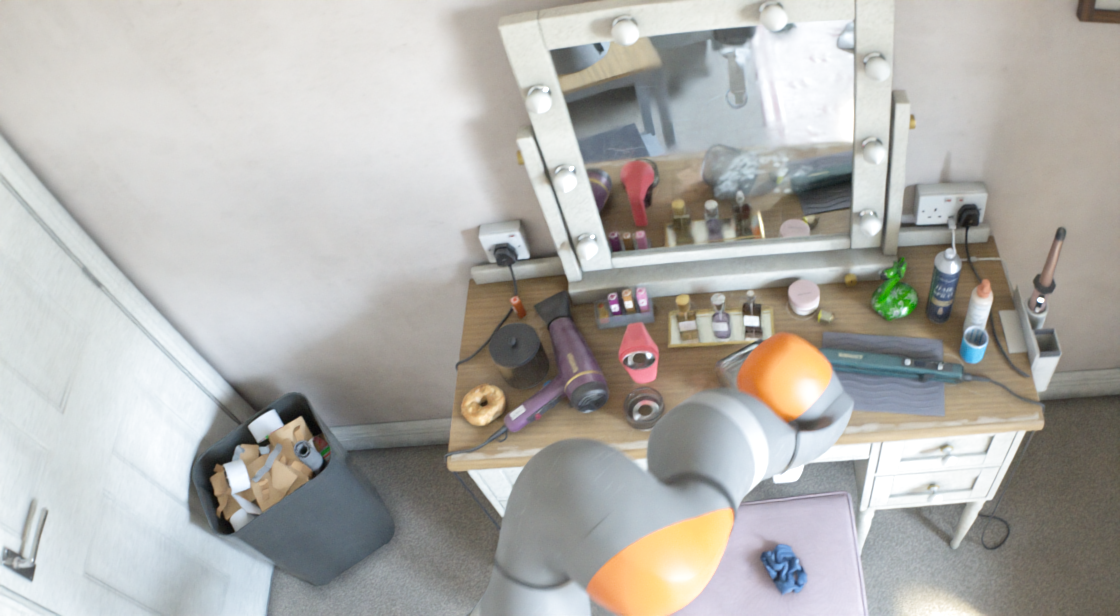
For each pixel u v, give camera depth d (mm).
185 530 2121
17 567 1487
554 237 1661
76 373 1740
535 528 899
